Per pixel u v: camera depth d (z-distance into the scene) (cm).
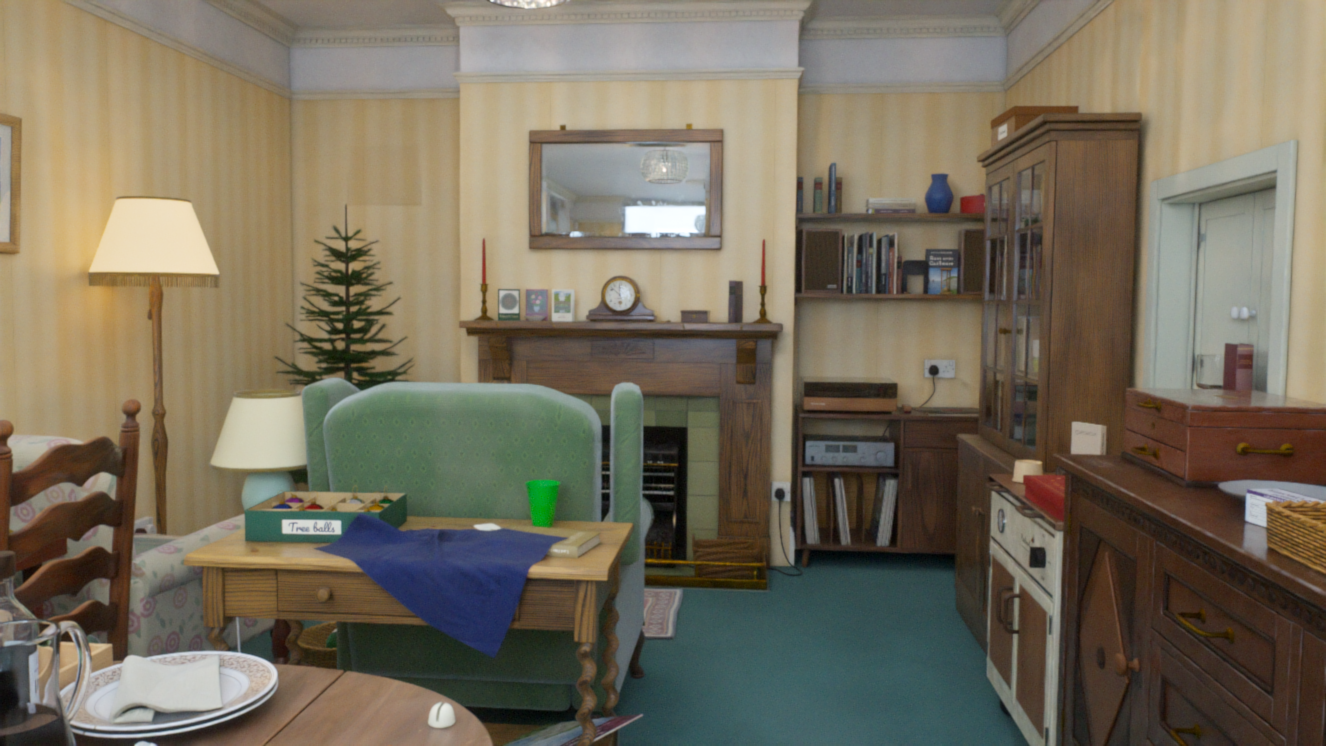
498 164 490.3
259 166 502.7
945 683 340.0
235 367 482.3
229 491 478.4
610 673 247.8
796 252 510.1
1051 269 322.7
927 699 326.2
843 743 293.3
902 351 512.5
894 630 394.4
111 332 388.8
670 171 481.1
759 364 477.9
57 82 356.8
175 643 287.8
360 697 139.4
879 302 512.1
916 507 475.1
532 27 484.5
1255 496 160.1
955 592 446.7
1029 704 266.8
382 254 535.8
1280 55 237.3
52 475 194.3
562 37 483.4
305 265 540.3
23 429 342.6
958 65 501.0
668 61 479.3
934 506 474.3
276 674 138.6
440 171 529.9
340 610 215.7
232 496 481.2
